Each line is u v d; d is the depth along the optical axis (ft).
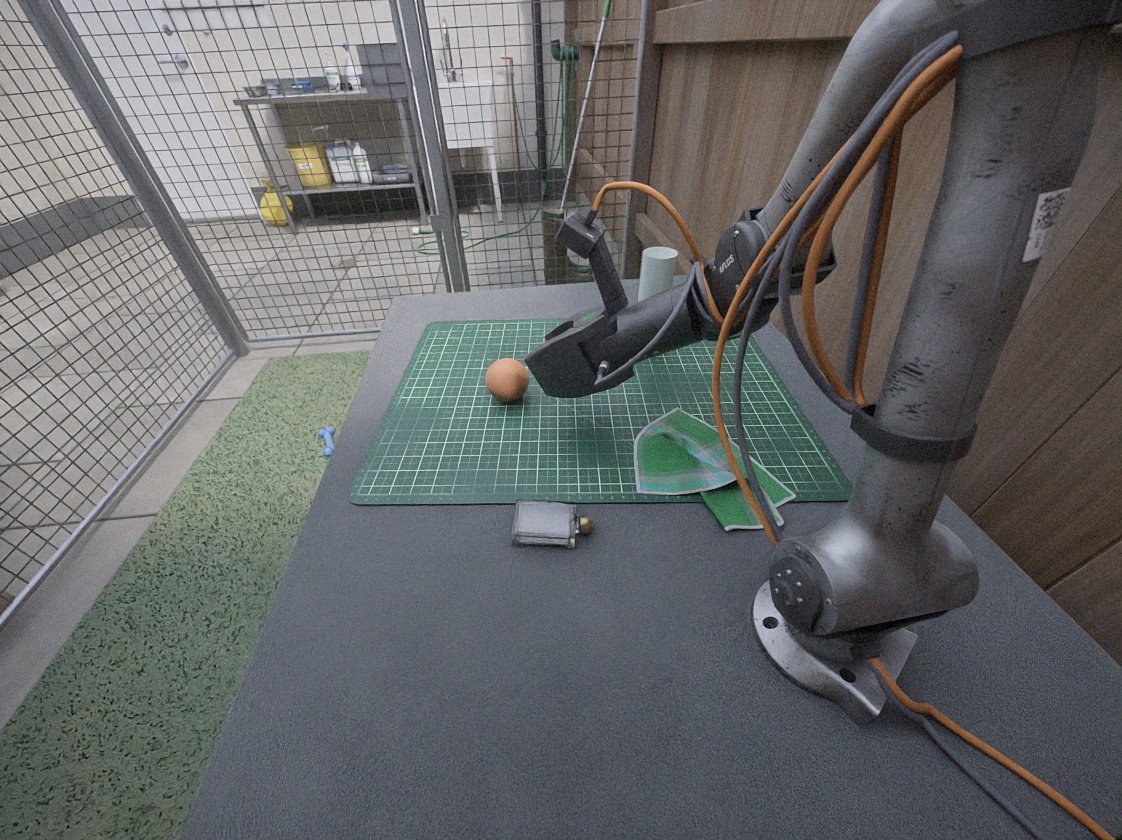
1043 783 0.975
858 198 2.504
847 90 0.840
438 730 1.112
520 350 2.470
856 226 2.513
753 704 1.130
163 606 3.638
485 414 2.049
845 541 0.951
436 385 2.242
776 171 3.212
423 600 1.377
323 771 1.057
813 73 2.760
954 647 1.216
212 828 0.986
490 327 2.686
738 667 1.198
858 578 0.920
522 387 2.013
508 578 1.424
